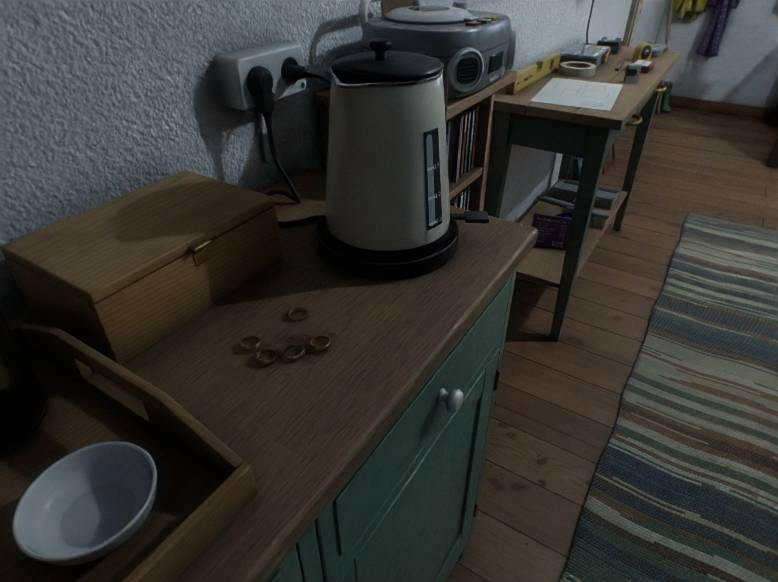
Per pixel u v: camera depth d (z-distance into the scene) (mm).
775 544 1170
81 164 577
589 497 1264
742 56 3644
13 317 544
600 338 1763
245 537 347
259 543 344
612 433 1423
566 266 1592
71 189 576
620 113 1326
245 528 352
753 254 2198
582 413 1493
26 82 507
